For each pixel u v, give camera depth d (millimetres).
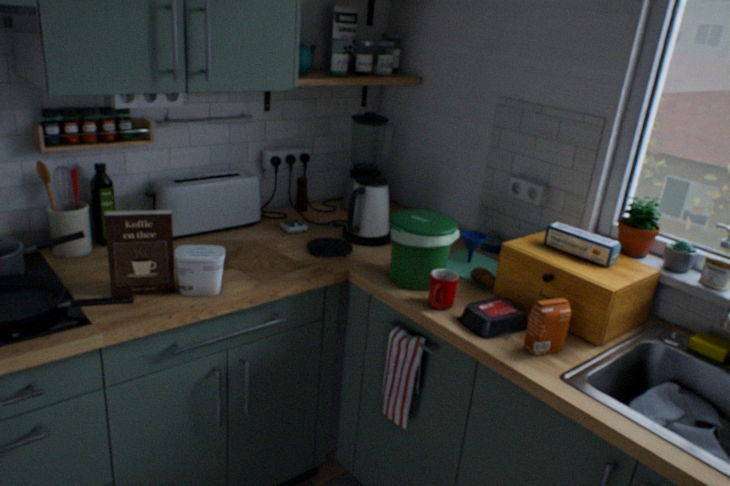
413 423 1851
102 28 1450
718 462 1185
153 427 1677
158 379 1632
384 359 1906
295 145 2343
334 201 2530
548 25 1883
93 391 1522
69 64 1432
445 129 2299
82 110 1765
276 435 2012
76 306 1489
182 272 1612
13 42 1621
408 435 1882
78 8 1403
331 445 2288
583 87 1830
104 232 1884
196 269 1611
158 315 1537
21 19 1341
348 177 2577
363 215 2069
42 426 1463
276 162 2236
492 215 2184
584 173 1869
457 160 2280
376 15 2386
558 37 1864
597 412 1308
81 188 1881
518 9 1956
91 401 1525
